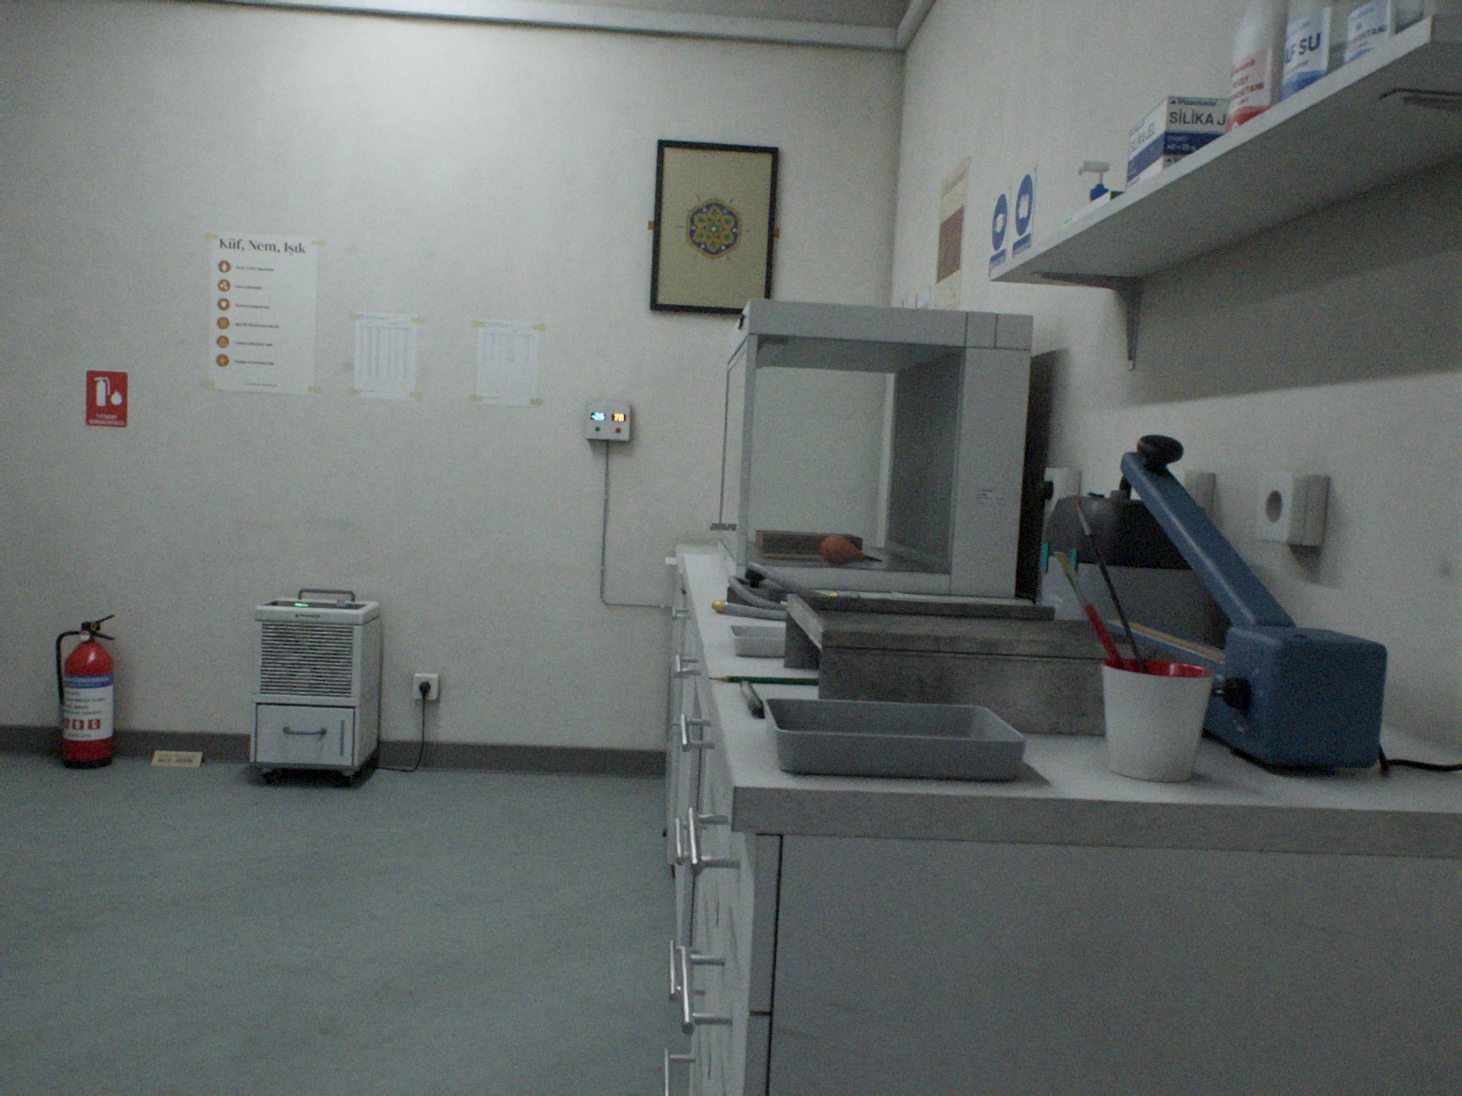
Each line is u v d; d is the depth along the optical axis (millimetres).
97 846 3411
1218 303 1761
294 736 4057
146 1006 2474
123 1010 2452
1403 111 1099
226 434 4294
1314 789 1005
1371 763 1046
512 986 2655
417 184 4261
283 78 4210
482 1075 2270
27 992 2508
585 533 4388
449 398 4325
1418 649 1264
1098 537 1592
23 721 4336
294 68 4209
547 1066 2316
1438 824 952
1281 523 1468
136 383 4264
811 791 924
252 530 4325
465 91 4245
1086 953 945
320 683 4091
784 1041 938
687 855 1520
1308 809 946
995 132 3041
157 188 4217
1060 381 2449
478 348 4315
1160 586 1582
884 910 934
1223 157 1282
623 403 4321
